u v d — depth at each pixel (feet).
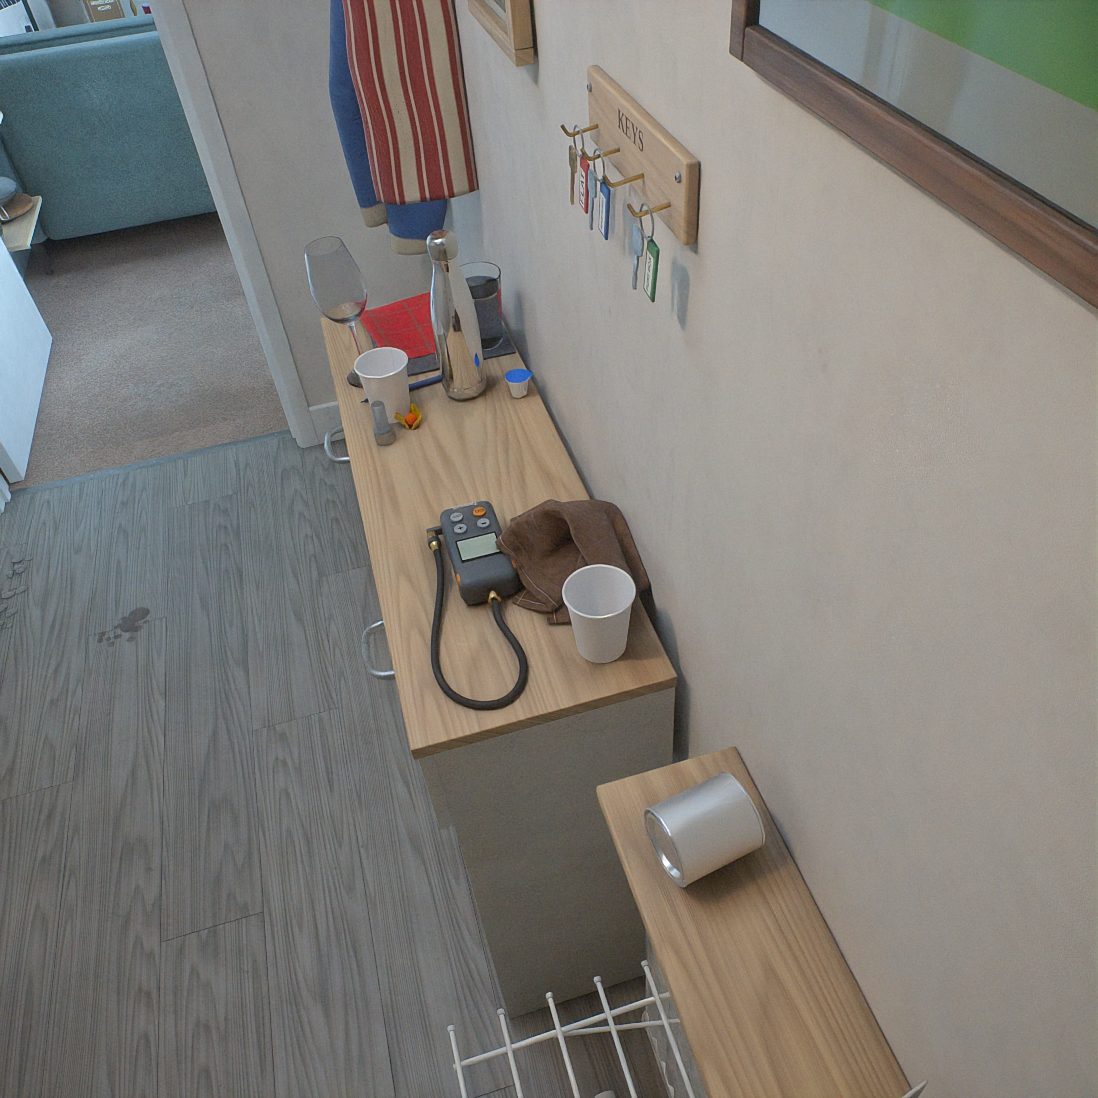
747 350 2.213
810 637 2.267
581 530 3.553
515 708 3.335
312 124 7.231
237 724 6.787
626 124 2.525
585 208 2.900
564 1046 2.885
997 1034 1.847
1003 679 1.535
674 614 3.438
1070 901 1.505
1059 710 1.414
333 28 5.696
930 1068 2.202
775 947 2.606
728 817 2.650
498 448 4.420
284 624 7.461
